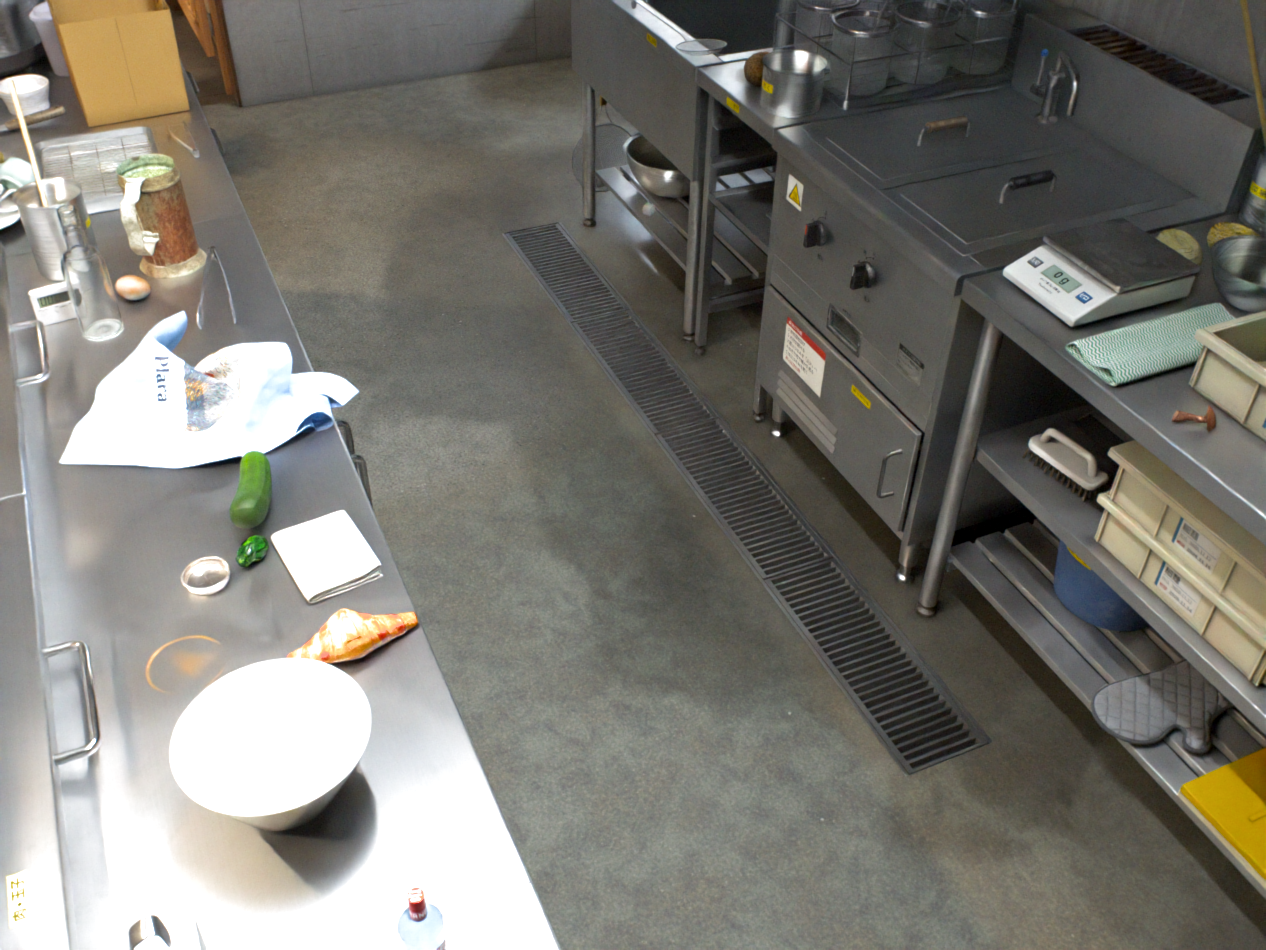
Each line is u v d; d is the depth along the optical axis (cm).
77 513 160.2
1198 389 183.8
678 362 330.1
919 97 270.9
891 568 269.2
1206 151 231.2
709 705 238.7
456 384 320.7
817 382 267.3
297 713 129.5
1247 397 175.7
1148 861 213.2
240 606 147.7
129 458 168.0
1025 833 217.2
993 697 241.2
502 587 263.0
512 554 271.0
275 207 395.3
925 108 266.3
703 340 330.0
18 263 209.7
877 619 257.4
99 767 129.2
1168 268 200.4
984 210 228.8
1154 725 212.8
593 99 362.1
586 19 339.7
